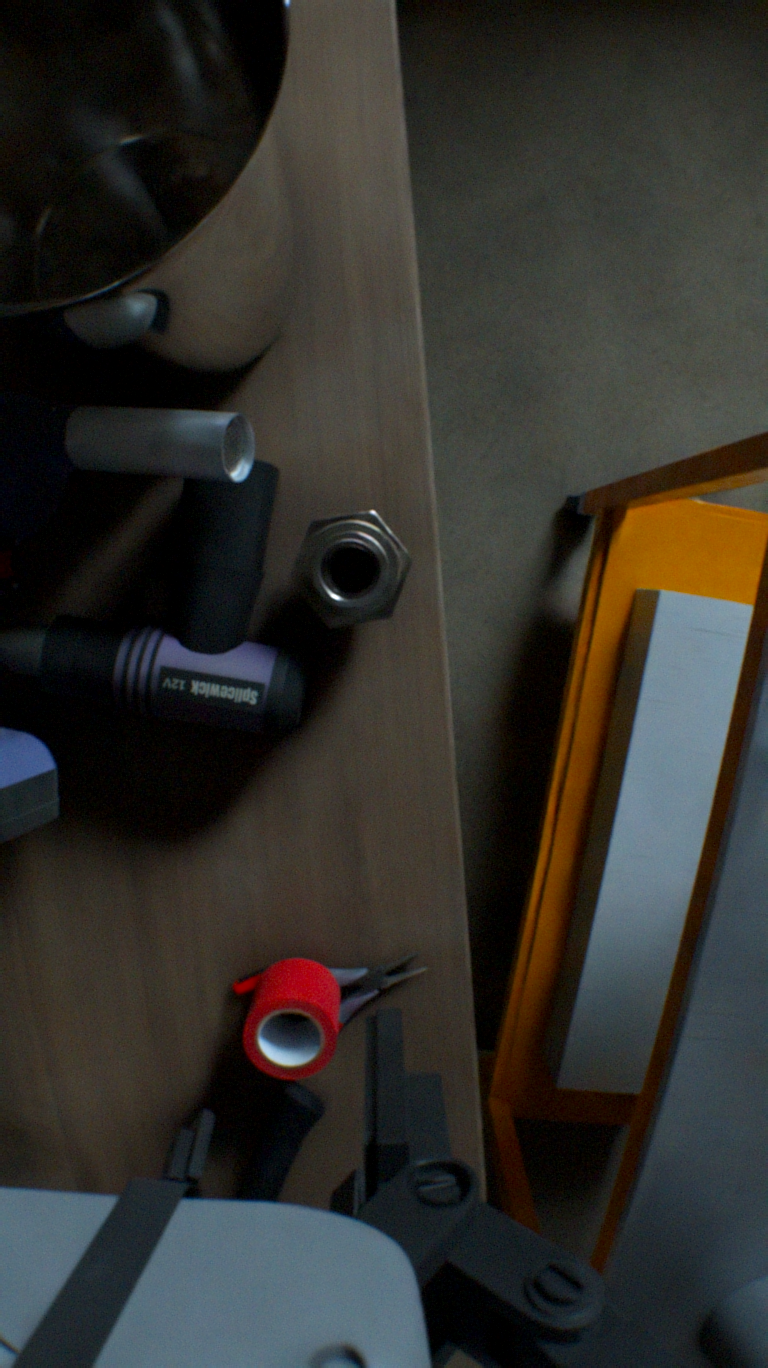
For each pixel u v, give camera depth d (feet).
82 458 1.319
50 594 1.573
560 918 3.984
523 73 4.165
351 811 1.647
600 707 3.863
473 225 4.260
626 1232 2.191
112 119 1.376
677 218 4.290
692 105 4.214
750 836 2.053
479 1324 0.308
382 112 1.486
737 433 4.445
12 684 1.591
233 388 1.540
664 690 3.525
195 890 1.655
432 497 1.580
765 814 2.048
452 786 1.650
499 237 4.272
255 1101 1.719
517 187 4.242
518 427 4.398
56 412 1.320
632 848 3.606
